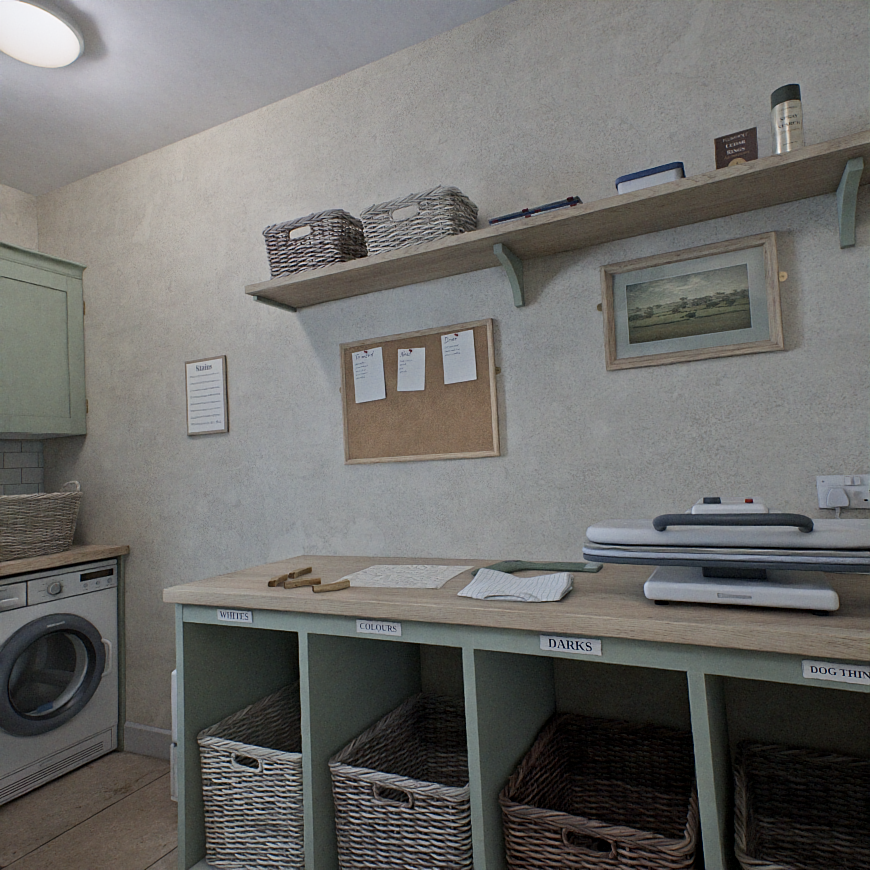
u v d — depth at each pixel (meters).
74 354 2.922
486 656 1.425
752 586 1.197
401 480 2.152
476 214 2.001
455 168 2.084
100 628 2.706
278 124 2.449
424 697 1.998
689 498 1.721
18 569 2.378
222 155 2.587
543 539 1.910
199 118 2.547
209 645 1.865
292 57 2.206
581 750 1.766
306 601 1.543
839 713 1.557
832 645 1.036
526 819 1.332
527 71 1.974
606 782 1.727
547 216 1.662
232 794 1.725
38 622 2.456
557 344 1.905
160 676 2.681
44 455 3.101
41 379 2.788
